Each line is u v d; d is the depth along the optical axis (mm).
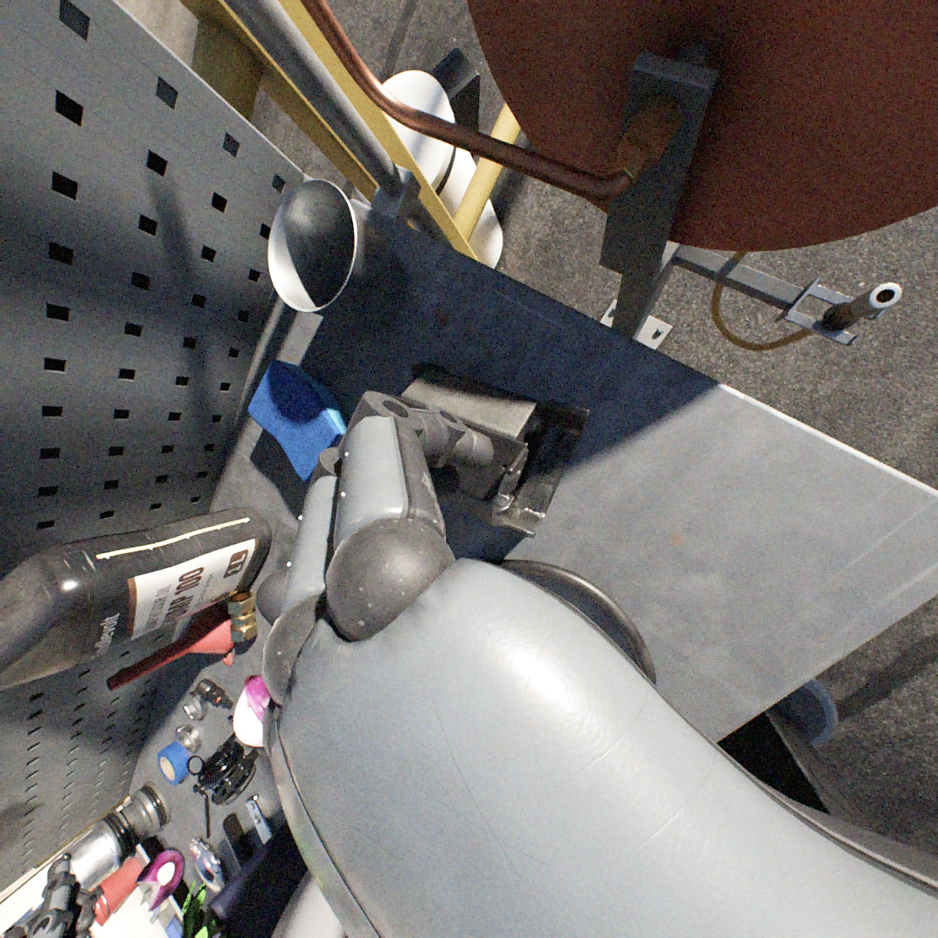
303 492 329
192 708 487
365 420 68
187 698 484
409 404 187
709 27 165
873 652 805
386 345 264
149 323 248
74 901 355
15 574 215
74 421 247
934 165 165
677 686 214
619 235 317
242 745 452
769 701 194
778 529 181
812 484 172
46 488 273
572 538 227
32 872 2443
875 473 162
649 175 233
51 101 165
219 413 336
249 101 296
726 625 197
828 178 196
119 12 165
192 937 280
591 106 236
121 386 257
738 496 186
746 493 184
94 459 272
